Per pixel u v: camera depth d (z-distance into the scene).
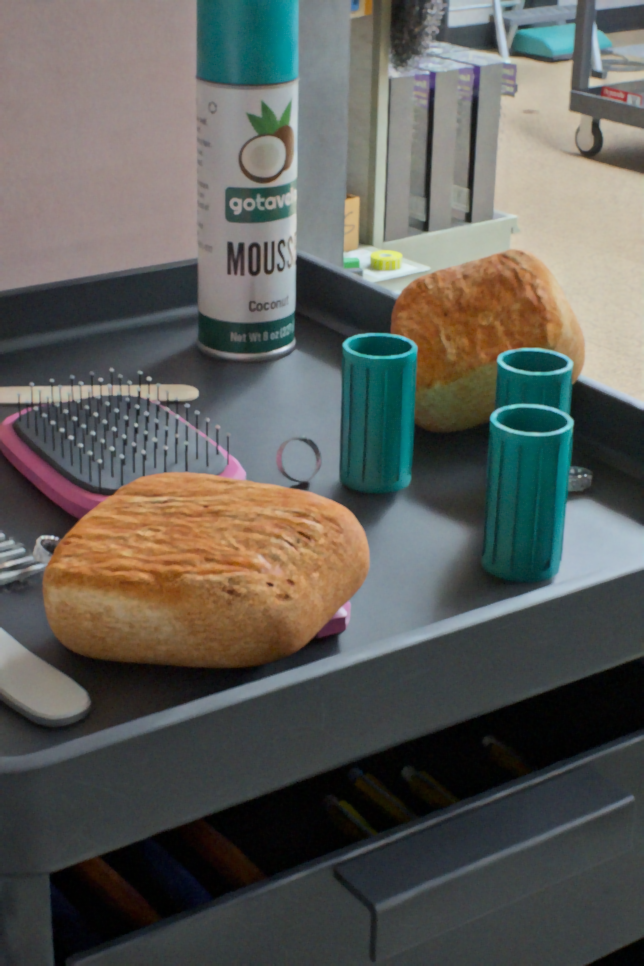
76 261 0.999
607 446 0.799
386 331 0.927
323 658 0.625
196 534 0.616
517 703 0.859
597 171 4.741
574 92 4.823
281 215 0.883
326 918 0.609
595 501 0.755
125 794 0.527
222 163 0.867
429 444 0.810
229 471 0.747
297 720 0.558
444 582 0.682
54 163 0.968
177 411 0.783
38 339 0.926
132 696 0.598
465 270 0.846
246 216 0.876
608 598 0.626
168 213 1.028
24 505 0.739
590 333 3.490
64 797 0.514
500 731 0.867
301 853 0.771
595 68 5.949
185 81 1.004
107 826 0.527
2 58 0.927
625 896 0.709
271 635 0.591
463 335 0.810
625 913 0.713
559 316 0.794
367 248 3.496
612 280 3.823
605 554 0.708
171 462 0.747
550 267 3.904
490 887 0.613
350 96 3.454
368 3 3.297
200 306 0.912
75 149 0.974
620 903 0.708
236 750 0.547
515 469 0.666
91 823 0.523
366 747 0.581
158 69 0.990
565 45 6.217
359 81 3.421
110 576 0.603
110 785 0.522
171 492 0.646
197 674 0.613
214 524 0.620
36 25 0.933
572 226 4.222
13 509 0.735
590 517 0.740
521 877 0.621
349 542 0.621
